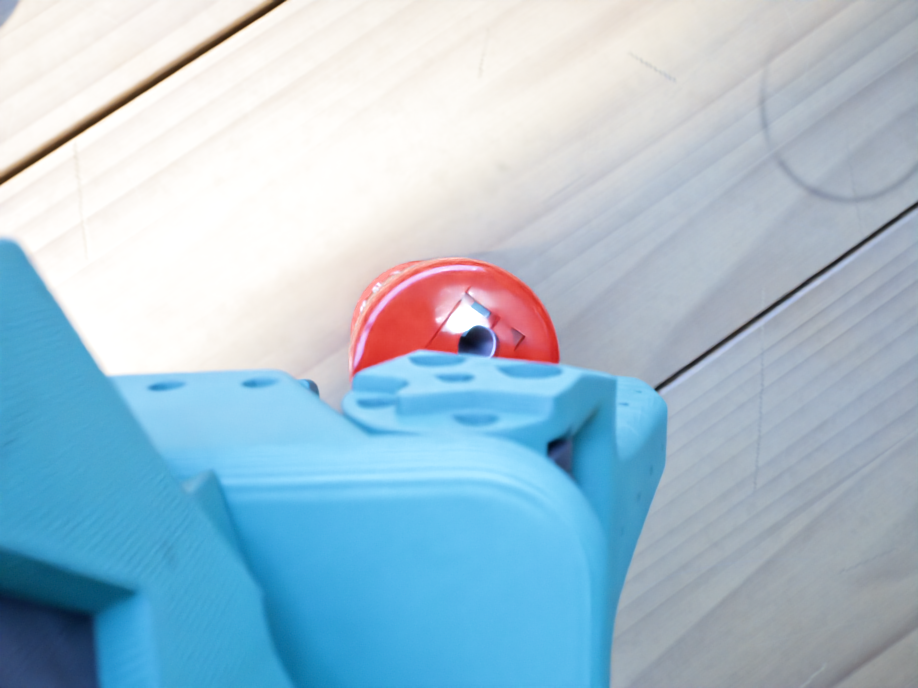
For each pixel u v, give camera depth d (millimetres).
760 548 234
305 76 191
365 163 197
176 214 190
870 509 239
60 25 180
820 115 217
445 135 199
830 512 237
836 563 240
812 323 226
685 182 213
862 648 247
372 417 54
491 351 146
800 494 234
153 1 183
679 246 215
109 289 190
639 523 92
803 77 214
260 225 194
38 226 185
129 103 185
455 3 195
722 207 216
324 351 202
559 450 55
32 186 184
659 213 213
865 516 239
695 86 209
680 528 228
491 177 203
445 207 202
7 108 180
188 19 184
